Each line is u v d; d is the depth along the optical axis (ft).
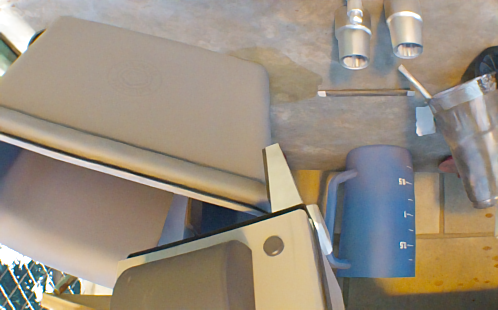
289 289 0.341
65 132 0.556
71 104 0.652
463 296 2.327
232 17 1.105
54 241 0.808
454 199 2.553
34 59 0.699
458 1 0.893
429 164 2.256
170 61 0.818
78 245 0.821
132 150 0.576
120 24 1.154
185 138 0.686
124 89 0.722
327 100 1.576
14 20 1.096
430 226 2.530
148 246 0.872
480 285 2.321
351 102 1.571
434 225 2.526
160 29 1.180
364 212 1.916
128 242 0.862
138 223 0.892
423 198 2.598
